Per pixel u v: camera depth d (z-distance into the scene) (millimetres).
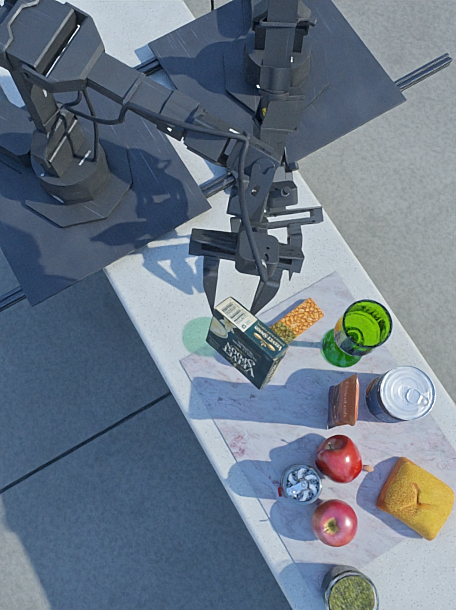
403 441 1007
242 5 1200
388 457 1001
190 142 671
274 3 781
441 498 940
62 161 997
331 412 945
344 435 969
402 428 1013
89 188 1046
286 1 778
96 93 1151
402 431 1011
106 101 1147
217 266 751
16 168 1102
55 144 948
